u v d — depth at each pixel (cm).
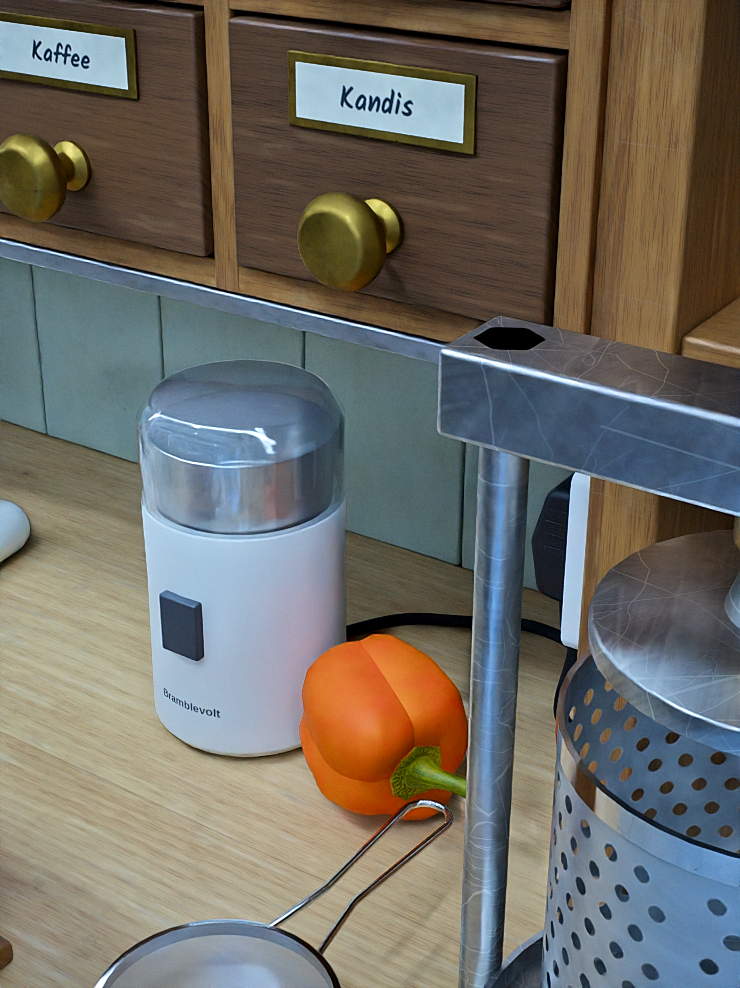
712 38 45.2
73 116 60.9
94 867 68.5
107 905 66.3
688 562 35.9
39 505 100.0
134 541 95.7
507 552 36.9
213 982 60.1
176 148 58.5
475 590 37.9
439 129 51.6
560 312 52.3
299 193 56.1
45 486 102.5
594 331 52.3
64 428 108.2
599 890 33.7
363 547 95.1
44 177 58.9
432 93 51.2
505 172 51.0
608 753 39.9
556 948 36.4
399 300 55.4
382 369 90.4
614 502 52.2
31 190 59.2
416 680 68.7
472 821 40.7
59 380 106.6
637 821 31.9
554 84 48.9
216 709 73.9
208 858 69.1
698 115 45.7
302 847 69.8
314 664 71.8
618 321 49.5
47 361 106.6
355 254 51.7
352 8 52.4
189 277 61.2
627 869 32.7
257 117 55.8
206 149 58.3
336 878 62.1
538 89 49.2
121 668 82.9
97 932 64.8
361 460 93.9
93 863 68.7
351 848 69.7
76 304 102.8
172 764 75.3
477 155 51.3
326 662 70.9
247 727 74.1
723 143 48.0
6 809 72.1
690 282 48.6
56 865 68.6
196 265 60.8
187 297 61.5
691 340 48.8
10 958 62.9
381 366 90.3
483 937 42.2
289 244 57.2
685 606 33.9
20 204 59.8
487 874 41.3
